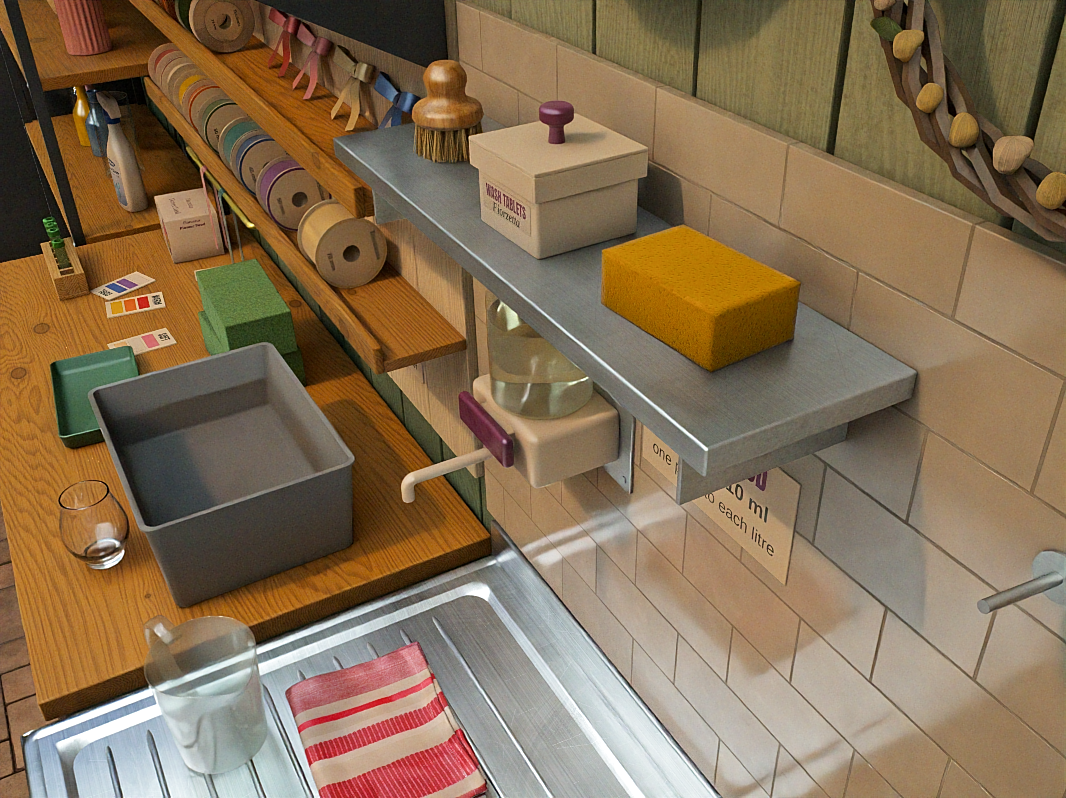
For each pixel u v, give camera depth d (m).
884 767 0.763
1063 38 0.497
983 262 0.554
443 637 1.296
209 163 1.800
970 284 0.566
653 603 1.027
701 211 0.768
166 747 1.164
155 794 1.113
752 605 0.863
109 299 2.074
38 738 1.171
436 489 1.537
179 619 1.323
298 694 1.198
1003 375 0.564
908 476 0.653
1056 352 0.530
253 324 1.673
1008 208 0.484
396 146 0.974
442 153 0.927
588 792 1.103
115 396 1.528
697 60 0.755
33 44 2.383
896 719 0.734
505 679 1.236
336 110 1.359
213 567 1.323
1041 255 0.521
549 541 1.228
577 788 1.107
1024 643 0.606
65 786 1.116
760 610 0.854
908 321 0.615
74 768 1.143
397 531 1.458
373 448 1.628
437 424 1.471
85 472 1.592
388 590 1.401
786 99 0.677
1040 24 0.505
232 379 1.610
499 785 1.110
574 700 1.199
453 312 1.284
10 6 2.055
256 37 1.742
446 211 0.840
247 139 1.642
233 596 1.356
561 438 0.944
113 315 2.017
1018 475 0.574
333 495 1.360
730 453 0.569
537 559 1.280
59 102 3.164
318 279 1.366
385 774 1.112
